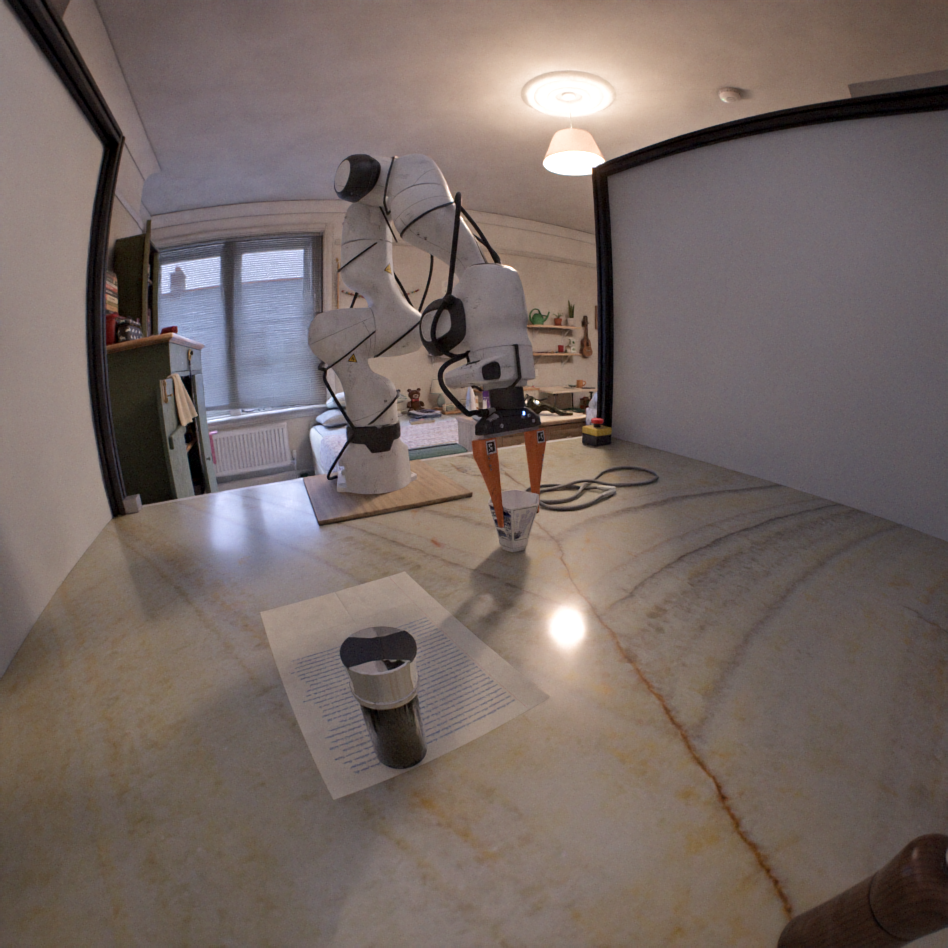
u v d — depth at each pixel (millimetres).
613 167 1094
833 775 192
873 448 655
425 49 1249
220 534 682
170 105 1117
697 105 1547
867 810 145
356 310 790
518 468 1074
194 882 129
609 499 843
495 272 537
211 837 170
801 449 831
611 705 330
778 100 1221
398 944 125
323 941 117
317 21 899
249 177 2352
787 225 714
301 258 3368
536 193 3439
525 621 466
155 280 1881
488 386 581
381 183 634
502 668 389
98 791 162
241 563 582
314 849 186
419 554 631
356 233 734
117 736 225
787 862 139
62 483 499
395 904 154
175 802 187
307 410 3746
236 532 694
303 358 3649
